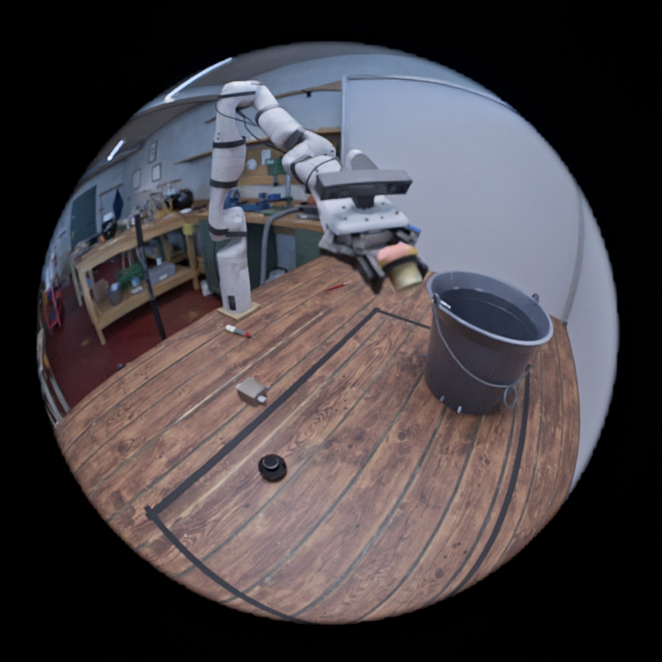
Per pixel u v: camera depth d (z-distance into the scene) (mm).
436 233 1146
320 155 449
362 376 669
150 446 462
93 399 532
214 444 494
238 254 784
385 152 1071
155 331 2185
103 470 368
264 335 802
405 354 738
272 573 284
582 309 684
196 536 320
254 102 479
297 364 702
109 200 4050
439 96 745
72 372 1615
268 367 690
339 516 385
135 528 280
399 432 531
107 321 1967
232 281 819
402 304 964
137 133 2233
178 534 312
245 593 233
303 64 1340
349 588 263
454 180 969
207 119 2170
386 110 936
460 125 795
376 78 826
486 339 431
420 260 314
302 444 509
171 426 516
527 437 477
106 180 3665
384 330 830
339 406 592
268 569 290
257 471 453
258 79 1608
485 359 460
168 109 1820
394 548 326
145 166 3326
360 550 329
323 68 1316
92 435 435
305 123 1731
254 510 386
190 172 2734
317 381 654
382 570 291
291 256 2492
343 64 1220
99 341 2028
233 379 650
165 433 498
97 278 3508
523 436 482
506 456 449
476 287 648
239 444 500
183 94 1336
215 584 234
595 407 375
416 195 1107
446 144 893
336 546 336
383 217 329
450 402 568
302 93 1564
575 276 767
